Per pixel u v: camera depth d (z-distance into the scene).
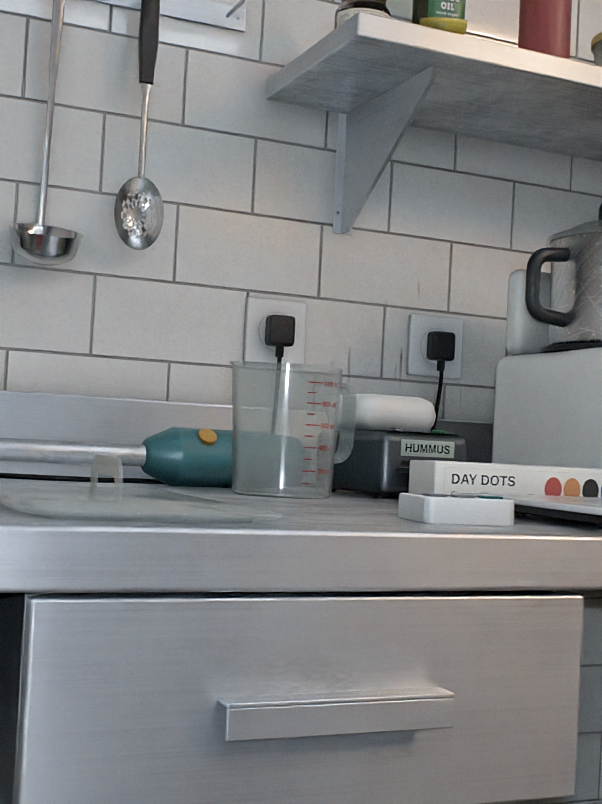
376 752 0.742
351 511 0.953
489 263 1.599
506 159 1.613
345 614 0.734
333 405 1.154
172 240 1.411
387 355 1.531
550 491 1.126
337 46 1.264
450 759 0.764
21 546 0.646
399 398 1.309
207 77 1.432
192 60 1.424
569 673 0.805
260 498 1.097
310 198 1.488
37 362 1.342
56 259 1.285
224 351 1.437
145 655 0.680
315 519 0.824
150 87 1.363
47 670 0.656
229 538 0.697
